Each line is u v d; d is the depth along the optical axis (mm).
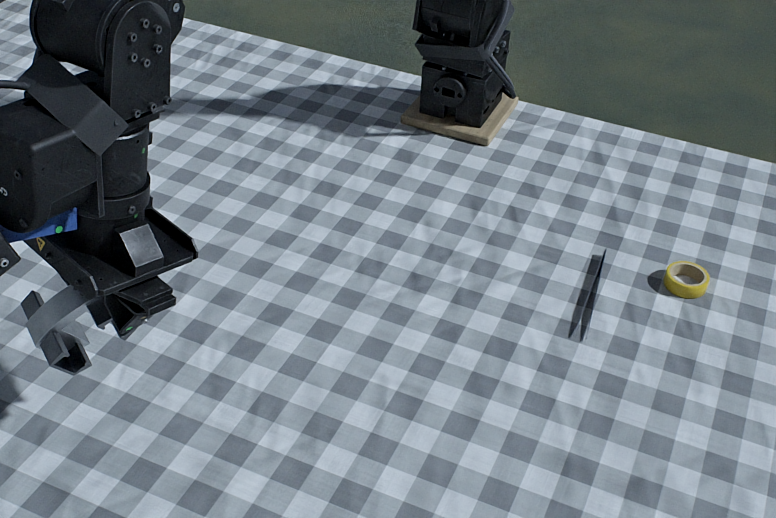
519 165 1121
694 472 769
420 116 1177
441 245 992
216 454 761
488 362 858
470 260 974
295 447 771
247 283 930
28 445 760
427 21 1091
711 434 802
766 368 868
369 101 1226
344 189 1065
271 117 1183
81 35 574
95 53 574
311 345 865
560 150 1152
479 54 1060
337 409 805
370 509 726
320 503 728
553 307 922
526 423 802
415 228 1013
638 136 1186
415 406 812
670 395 835
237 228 999
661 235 1023
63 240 673
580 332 895
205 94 1222
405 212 1036
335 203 1043
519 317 908
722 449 789
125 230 654
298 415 798
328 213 1028
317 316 896
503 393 828
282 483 742
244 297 913
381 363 851
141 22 579
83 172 592
